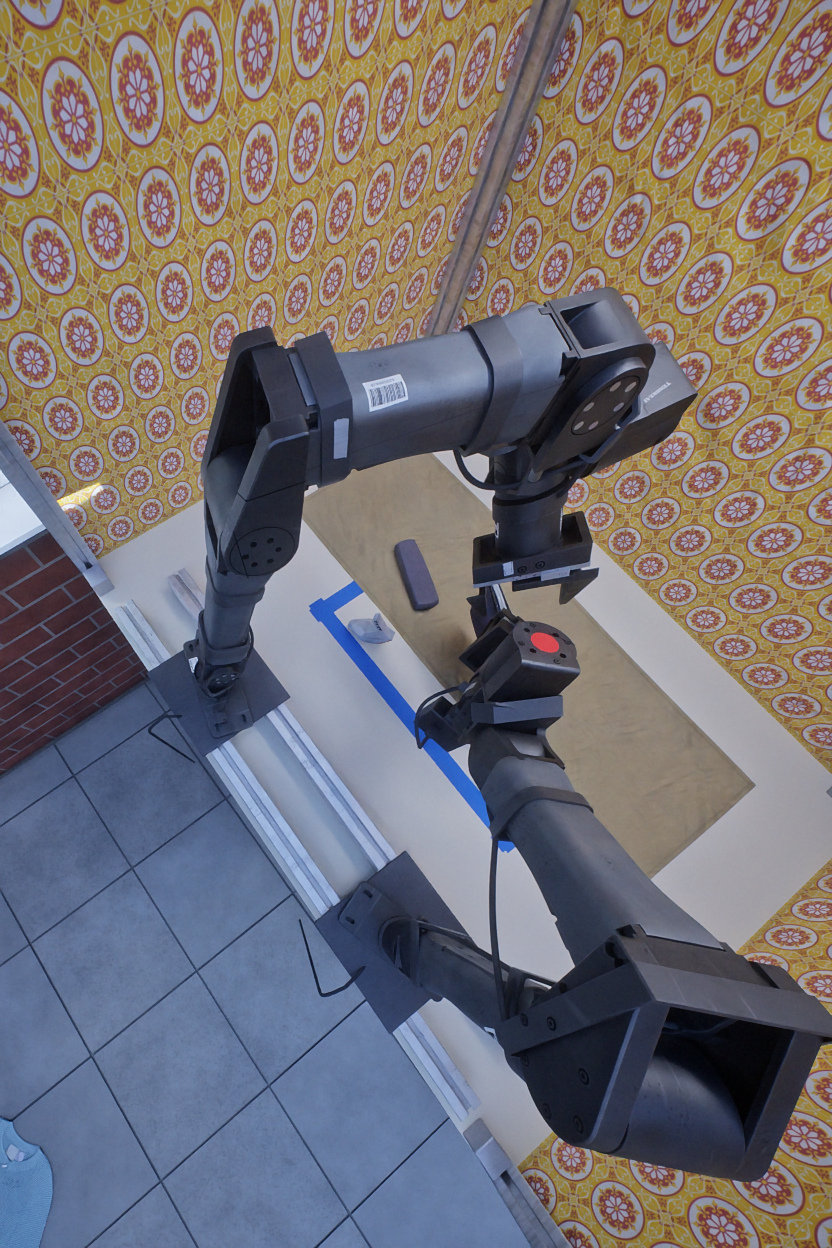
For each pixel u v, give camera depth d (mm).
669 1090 189
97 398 536
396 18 412
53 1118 1268
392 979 561
